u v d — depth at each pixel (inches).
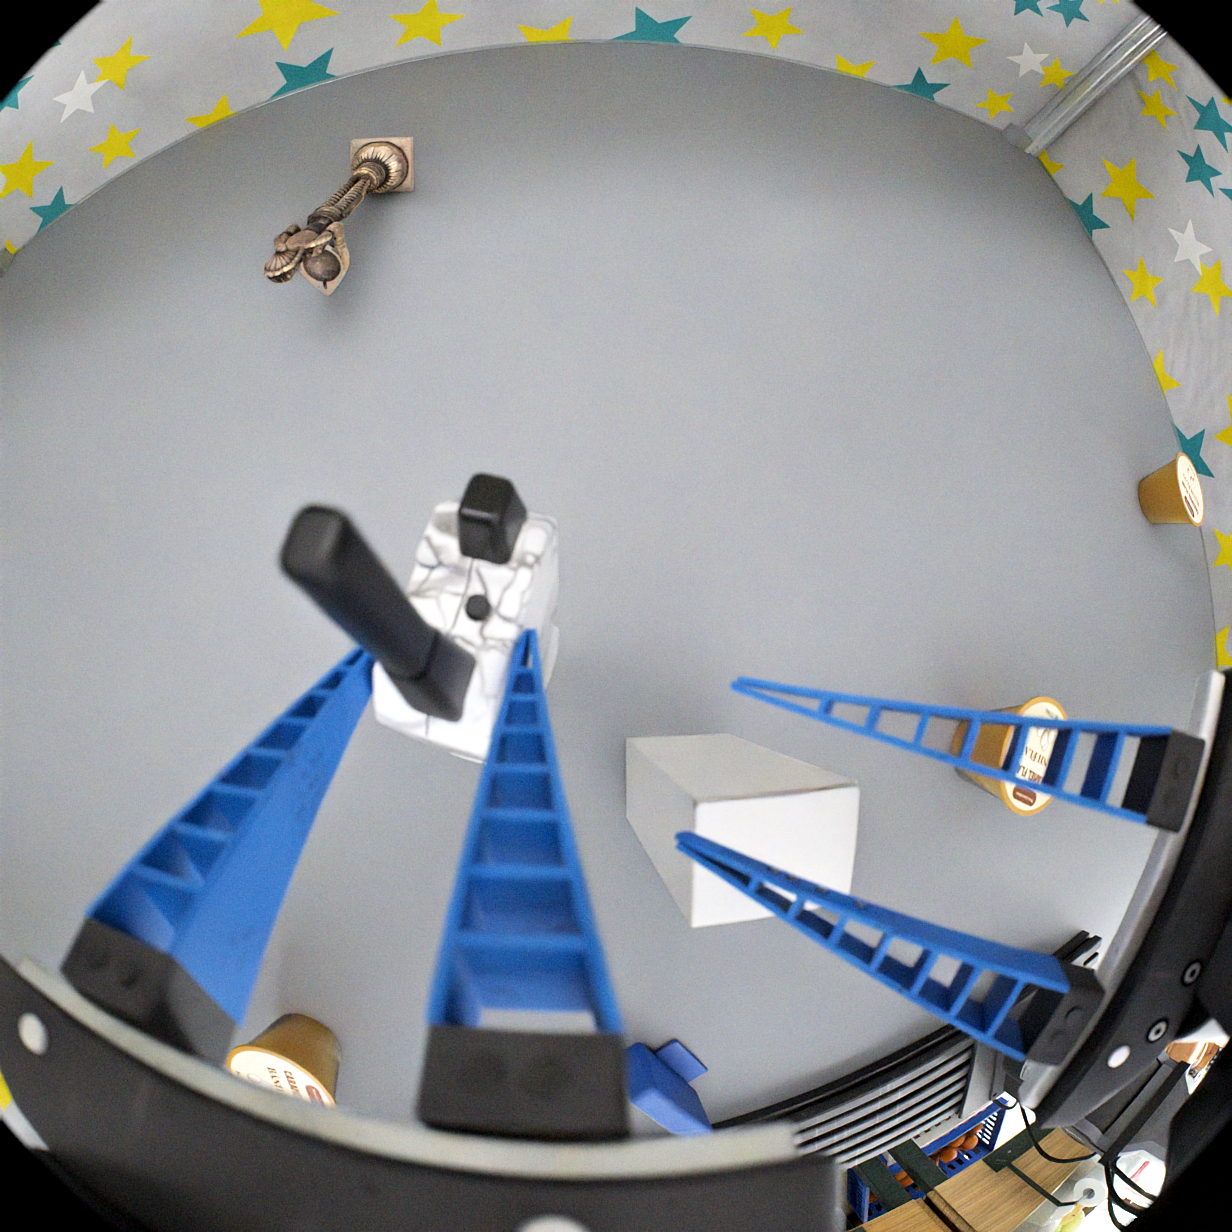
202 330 10.96
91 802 9.59
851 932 11.92
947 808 12.51
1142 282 14.46
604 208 12.62
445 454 11.59
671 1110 9.02
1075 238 16.12
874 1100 10.55
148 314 10.72
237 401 11.01
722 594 12.12
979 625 13.02
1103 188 13.71
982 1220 12.70
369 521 11.27
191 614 10.53
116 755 9.88
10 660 9.35
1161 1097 4.17
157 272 10.80
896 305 13.57
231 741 10.45
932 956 3.78
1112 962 2.90
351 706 4.72
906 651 12.64
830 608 12.44
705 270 12.80
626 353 12.31
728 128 13.54
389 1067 10.14
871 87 15.11
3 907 8.14
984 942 3.94
